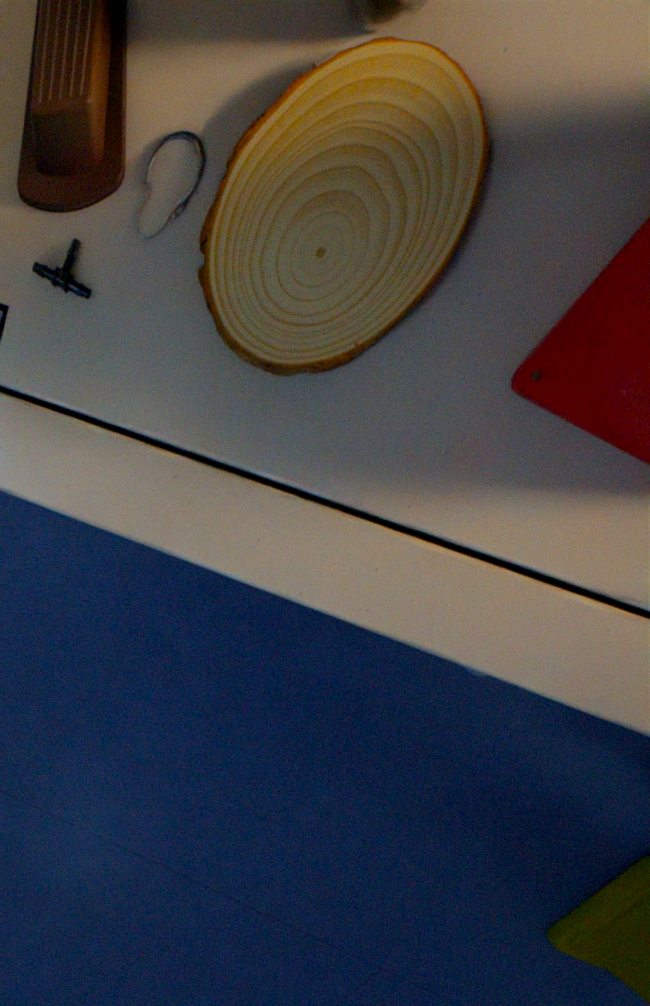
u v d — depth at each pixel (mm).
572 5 196
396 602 296
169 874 1509
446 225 223
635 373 208
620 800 1060
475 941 1295
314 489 286
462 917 1278
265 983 1571
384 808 1223
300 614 1101
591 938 1145
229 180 238
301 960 1491
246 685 1202
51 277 278
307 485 287
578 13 196
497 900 1232
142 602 1195
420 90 209
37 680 1371
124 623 1230
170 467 303
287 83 226
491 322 238
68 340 293
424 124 213
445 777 1149
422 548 282
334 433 273
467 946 1308
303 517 293
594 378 228
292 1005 1574
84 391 301
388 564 290
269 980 1561
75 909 1692
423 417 259
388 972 1415
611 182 210
